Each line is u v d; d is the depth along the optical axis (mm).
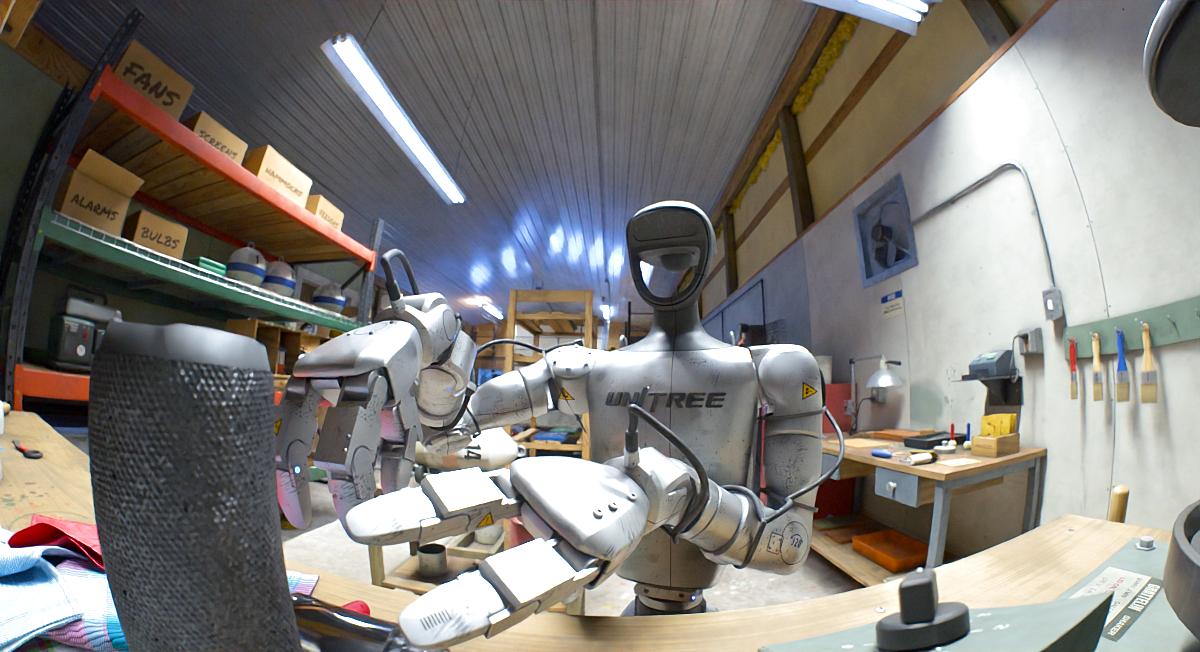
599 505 210
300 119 4066
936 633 76
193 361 75
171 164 1144
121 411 55
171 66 2107
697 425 411
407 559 1537
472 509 178
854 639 112
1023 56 851
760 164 4440
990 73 1065
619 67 3743
